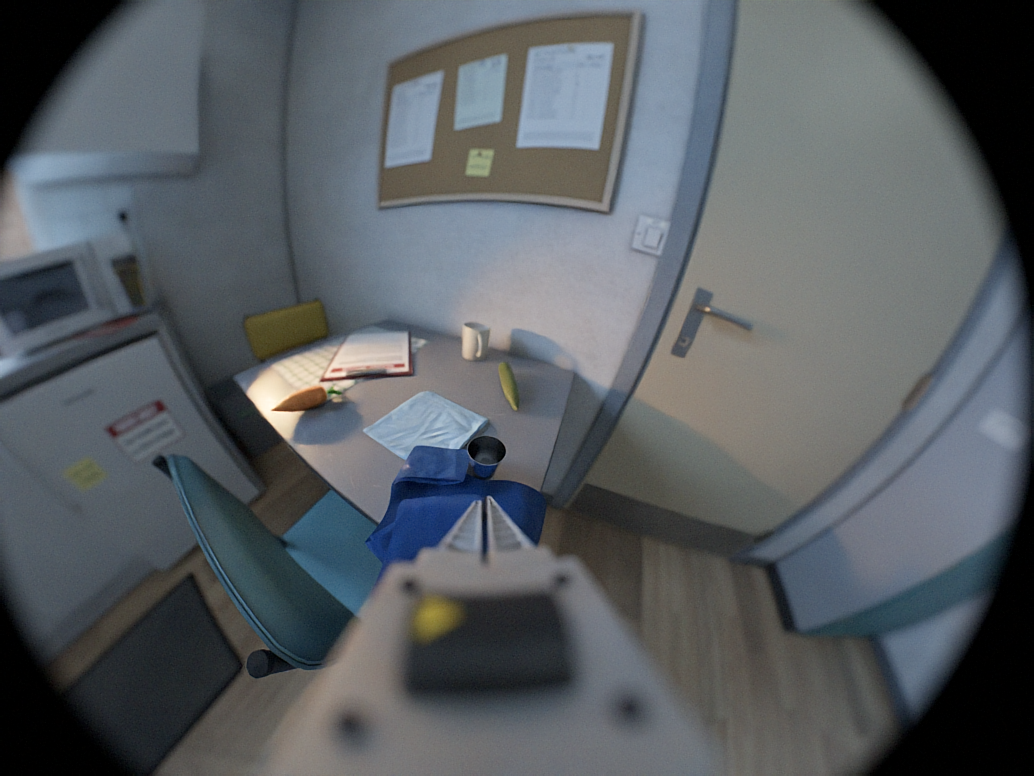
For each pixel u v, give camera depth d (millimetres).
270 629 82
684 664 400
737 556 684
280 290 1017
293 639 86
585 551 826
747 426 494
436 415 410
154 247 369
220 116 329
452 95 385
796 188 208
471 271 655
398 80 385
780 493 501
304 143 611
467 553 81
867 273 178
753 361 425
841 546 331
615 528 924
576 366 663
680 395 560
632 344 553
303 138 598
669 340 514
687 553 788
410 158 522
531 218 515
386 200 623
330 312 1054
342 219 743
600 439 730
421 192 571
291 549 337
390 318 885
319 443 310
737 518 624
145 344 280
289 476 887
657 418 622
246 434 834
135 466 270
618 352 590
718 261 377
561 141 380
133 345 251
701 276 411
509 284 629
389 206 635
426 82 375
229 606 366
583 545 850
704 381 512
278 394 387
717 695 276
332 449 307
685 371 527
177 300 532
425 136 472
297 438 307
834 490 372
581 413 729
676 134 282
